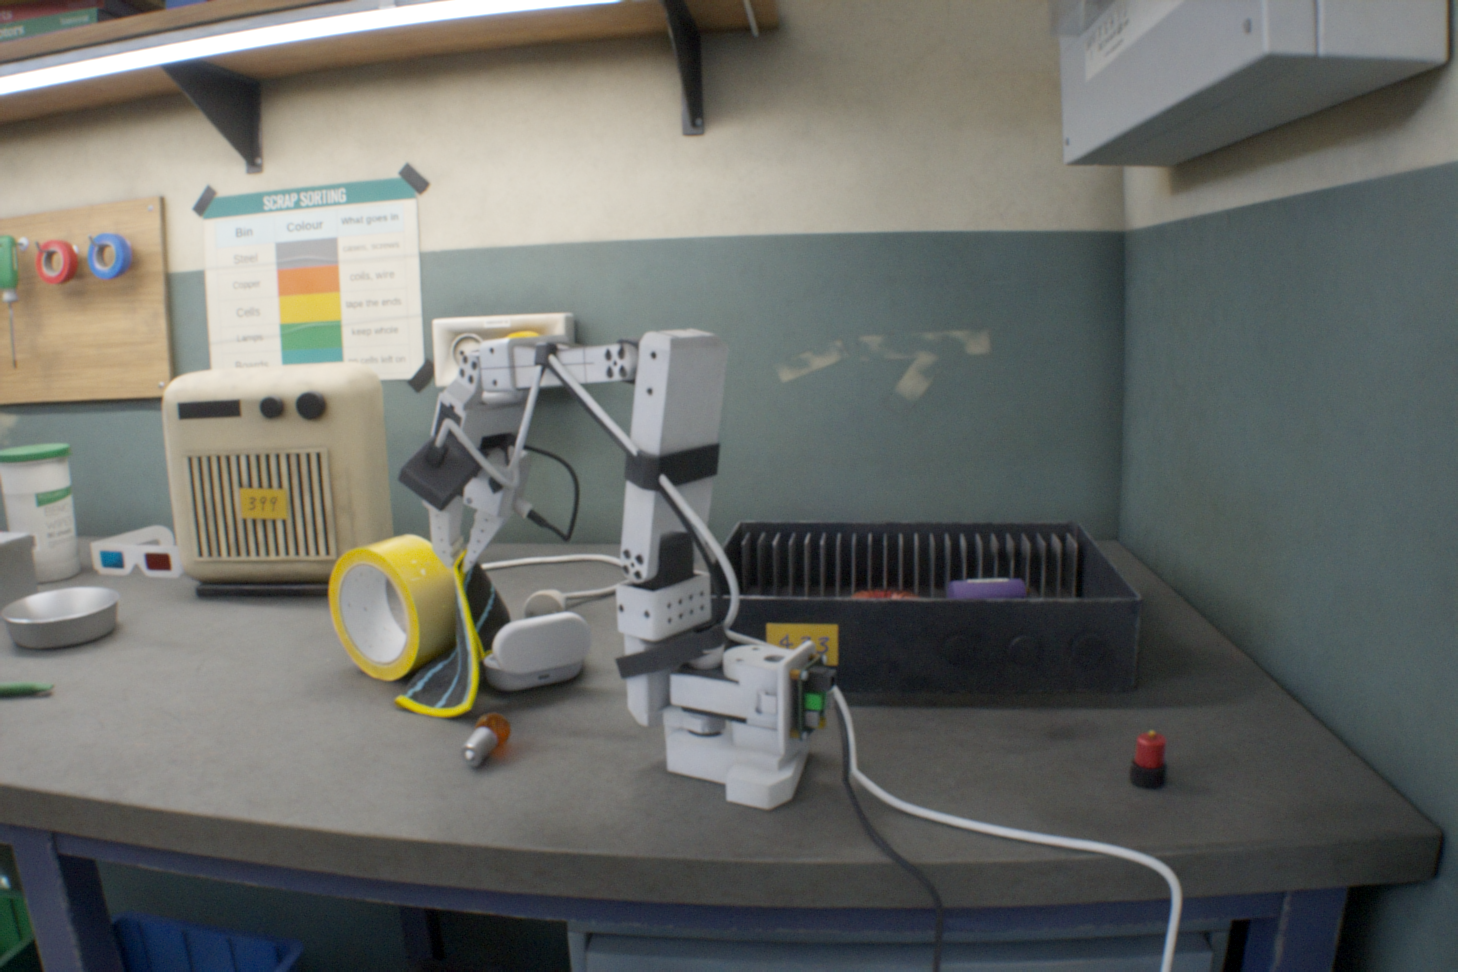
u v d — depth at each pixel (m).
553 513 1.186
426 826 0.525
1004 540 0.915
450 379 1.124
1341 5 0.435
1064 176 1.056
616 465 1.167
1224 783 0.527
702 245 1.116
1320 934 0.492
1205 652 0.737
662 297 1.131
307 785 0.570
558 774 0.590
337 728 0.655
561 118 1.112
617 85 1.099
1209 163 0.791
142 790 0.551
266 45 0.992
